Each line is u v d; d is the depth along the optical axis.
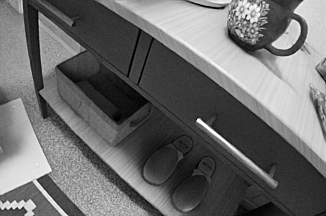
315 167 0.249
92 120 0.788
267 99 0.267
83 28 0.436
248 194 0.971
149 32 0.315
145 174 0.746
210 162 0.859
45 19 1.507
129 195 0.928
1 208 0.713
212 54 0.291
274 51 0.292
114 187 0.932
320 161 0.240
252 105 0.273
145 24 0.311
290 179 0.308
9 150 0.862
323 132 0.267
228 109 0.323
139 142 0.853
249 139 0.326
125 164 0.783
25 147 0.898
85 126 0.830
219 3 0.388
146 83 0.407
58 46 1.362
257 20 0.274
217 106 0.333
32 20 0.603
